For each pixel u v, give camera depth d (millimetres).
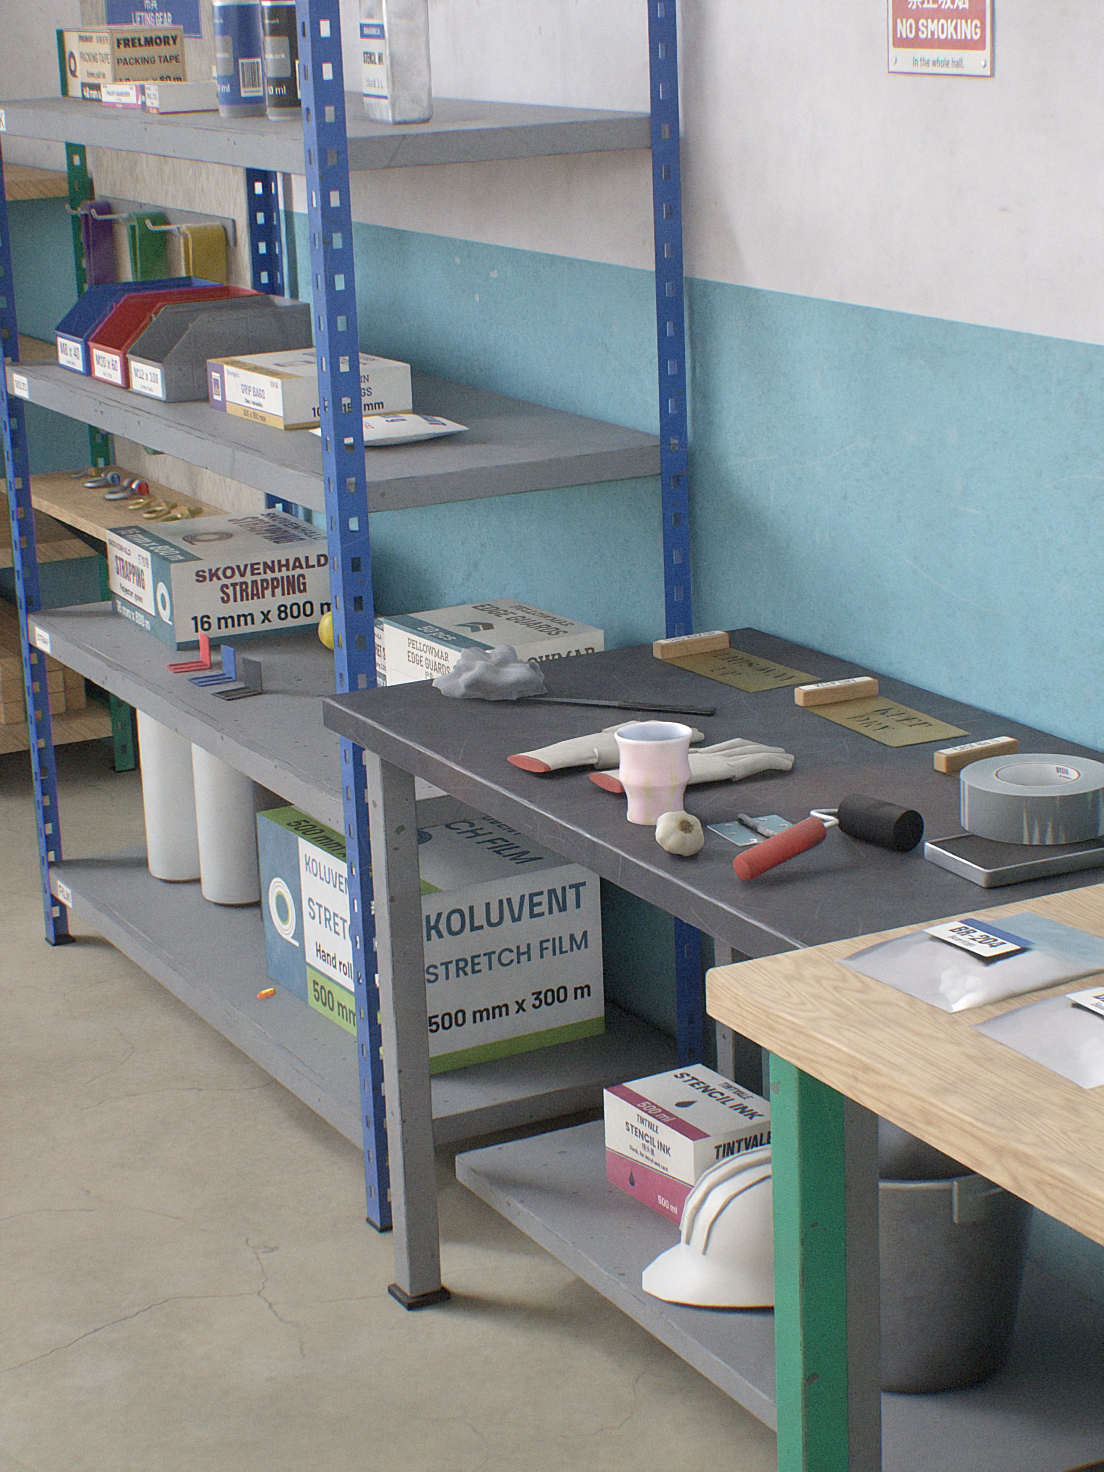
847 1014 2256
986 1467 2936
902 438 3470
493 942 4087
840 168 3498
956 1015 2245
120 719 6127
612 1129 3611
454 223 4450
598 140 3731
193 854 4942
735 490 3832
